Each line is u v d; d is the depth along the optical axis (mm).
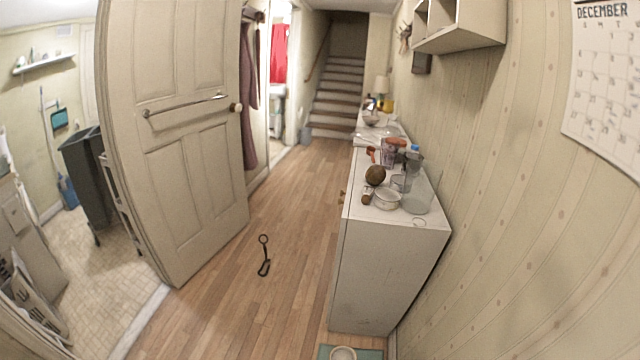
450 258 577
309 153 3130
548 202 239
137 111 670
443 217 642
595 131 136
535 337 168
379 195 677
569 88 181
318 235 1653
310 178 2466
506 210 360
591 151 147
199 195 1136
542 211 251
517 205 325
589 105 142
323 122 3977
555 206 220
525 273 256
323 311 1077
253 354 798
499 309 292
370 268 698
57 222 1066
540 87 259
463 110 620
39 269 418
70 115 1280
